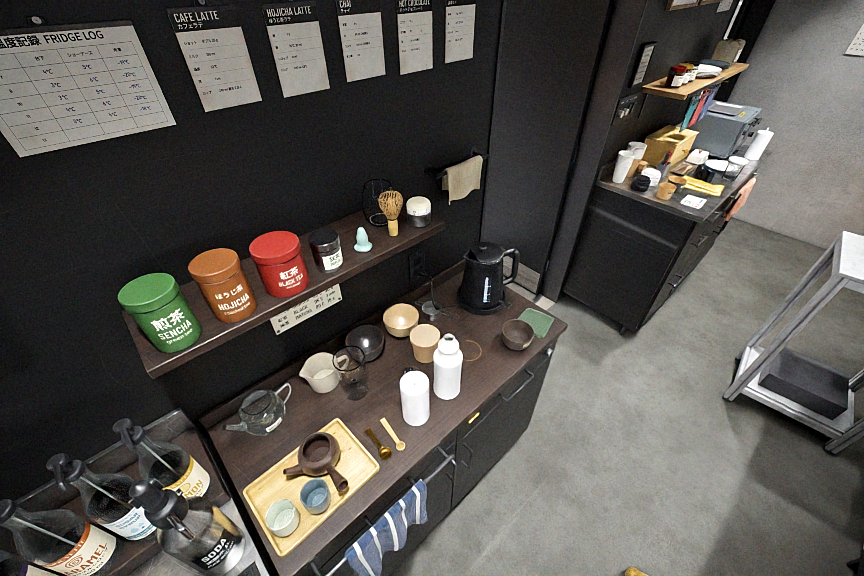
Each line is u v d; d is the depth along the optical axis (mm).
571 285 2501
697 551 1519
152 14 566
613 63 1677
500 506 1644
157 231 713
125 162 630
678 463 1783
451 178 1129
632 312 2250
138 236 696
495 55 1086
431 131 1061
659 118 2244
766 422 1940
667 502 1655
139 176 653
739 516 1614
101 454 844
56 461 599
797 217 3129
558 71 1830
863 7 2419
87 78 551
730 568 1477
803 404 1836
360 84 847
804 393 1808
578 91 1804
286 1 674
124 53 564
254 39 669
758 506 1643
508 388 1250
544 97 1943
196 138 683
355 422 1030
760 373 1988
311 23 717
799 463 1783
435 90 1000
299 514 855
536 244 2438
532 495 1677
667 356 2260
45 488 791
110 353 763
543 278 2793
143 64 584
